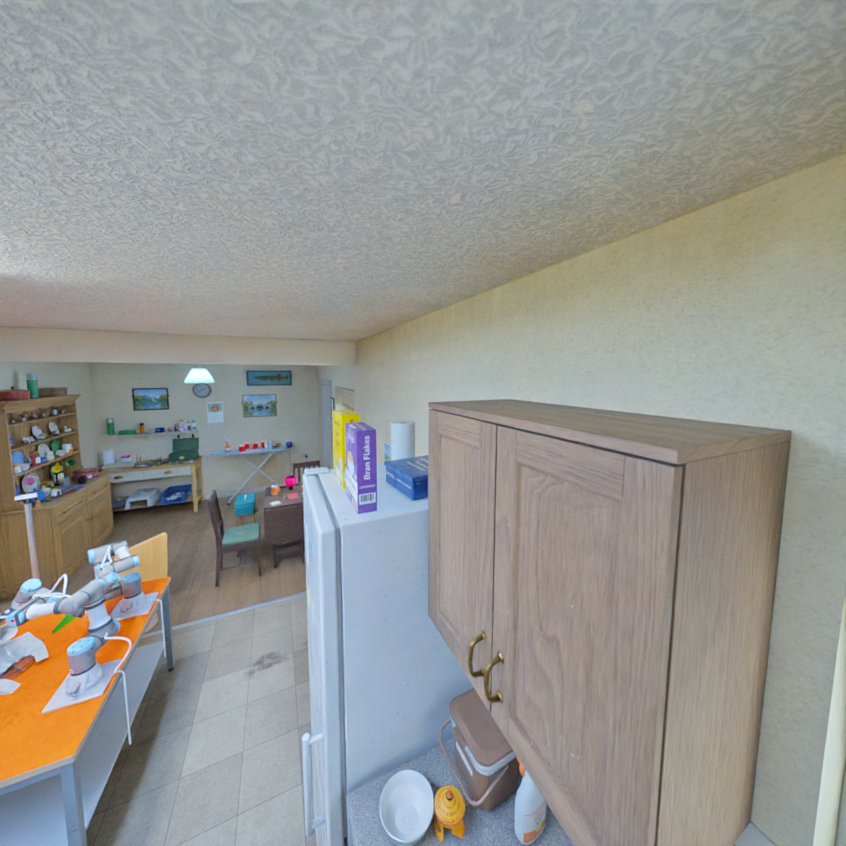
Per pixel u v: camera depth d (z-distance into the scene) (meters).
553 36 0.307
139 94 0.372
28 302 1.480
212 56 0.327
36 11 0.287
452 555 0.912
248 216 0.662
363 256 0.888
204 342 2.752
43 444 3.806
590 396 0.856
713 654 0.469
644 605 0.430
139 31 0.303
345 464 1.247
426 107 0.389
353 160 0.487
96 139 0.444
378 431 2.663
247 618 2.943
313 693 1.344
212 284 1.172
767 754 0.564
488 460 0.737
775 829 0.559
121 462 5.030
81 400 4.669
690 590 0.426
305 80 0.354
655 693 0.421
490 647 0.757
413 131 0.428
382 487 1.277
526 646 0.646
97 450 5.029
